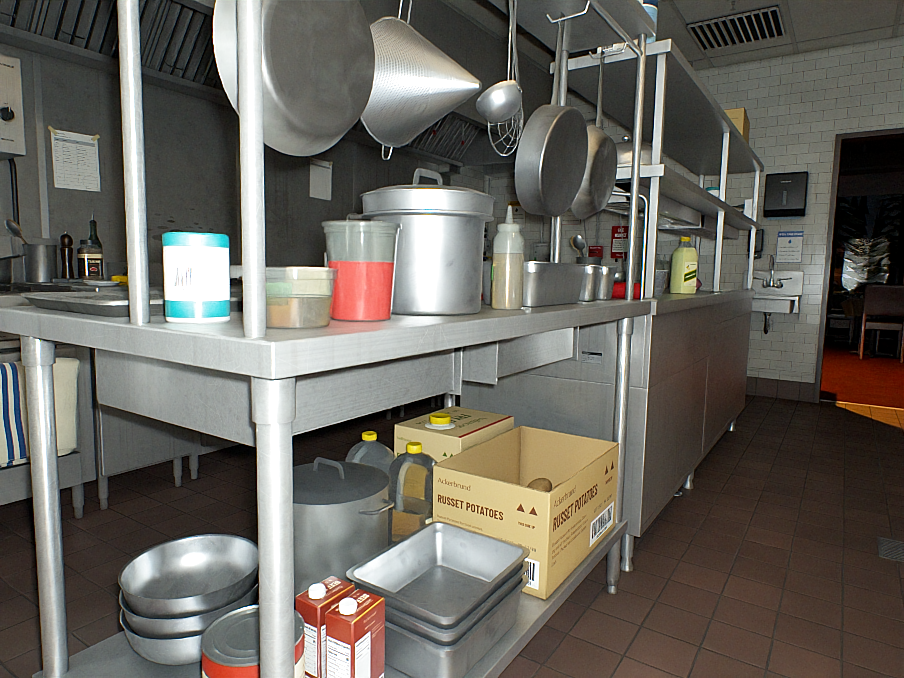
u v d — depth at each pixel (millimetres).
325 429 3667
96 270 2778
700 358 2499
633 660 1520
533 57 4780
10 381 1945
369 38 819
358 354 707
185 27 3079
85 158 3004
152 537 2162
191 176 3492
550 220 5873
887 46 4285
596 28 1650
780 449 3412
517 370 1500
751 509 2522
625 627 1661
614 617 1709
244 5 604
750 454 3305
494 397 2163
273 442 667
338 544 1265
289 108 738
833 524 2383
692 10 3885
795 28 4136
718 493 2701
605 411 1927
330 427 3715
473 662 1123
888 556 2115
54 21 2692
